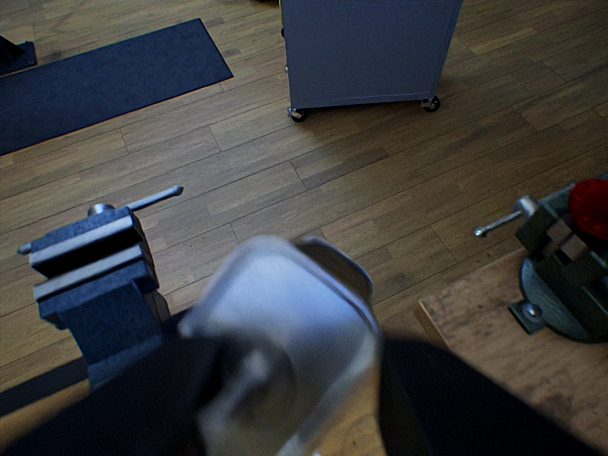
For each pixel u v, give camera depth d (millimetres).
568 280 403
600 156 1637
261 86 1930
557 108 1784
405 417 79
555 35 2048
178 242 1501
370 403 427
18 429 68
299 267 111
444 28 1450
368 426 416
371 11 1374
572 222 379
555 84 1864
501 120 1759
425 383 84
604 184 368
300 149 1715
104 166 1706
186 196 1609
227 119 1824
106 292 367
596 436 386
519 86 1866
